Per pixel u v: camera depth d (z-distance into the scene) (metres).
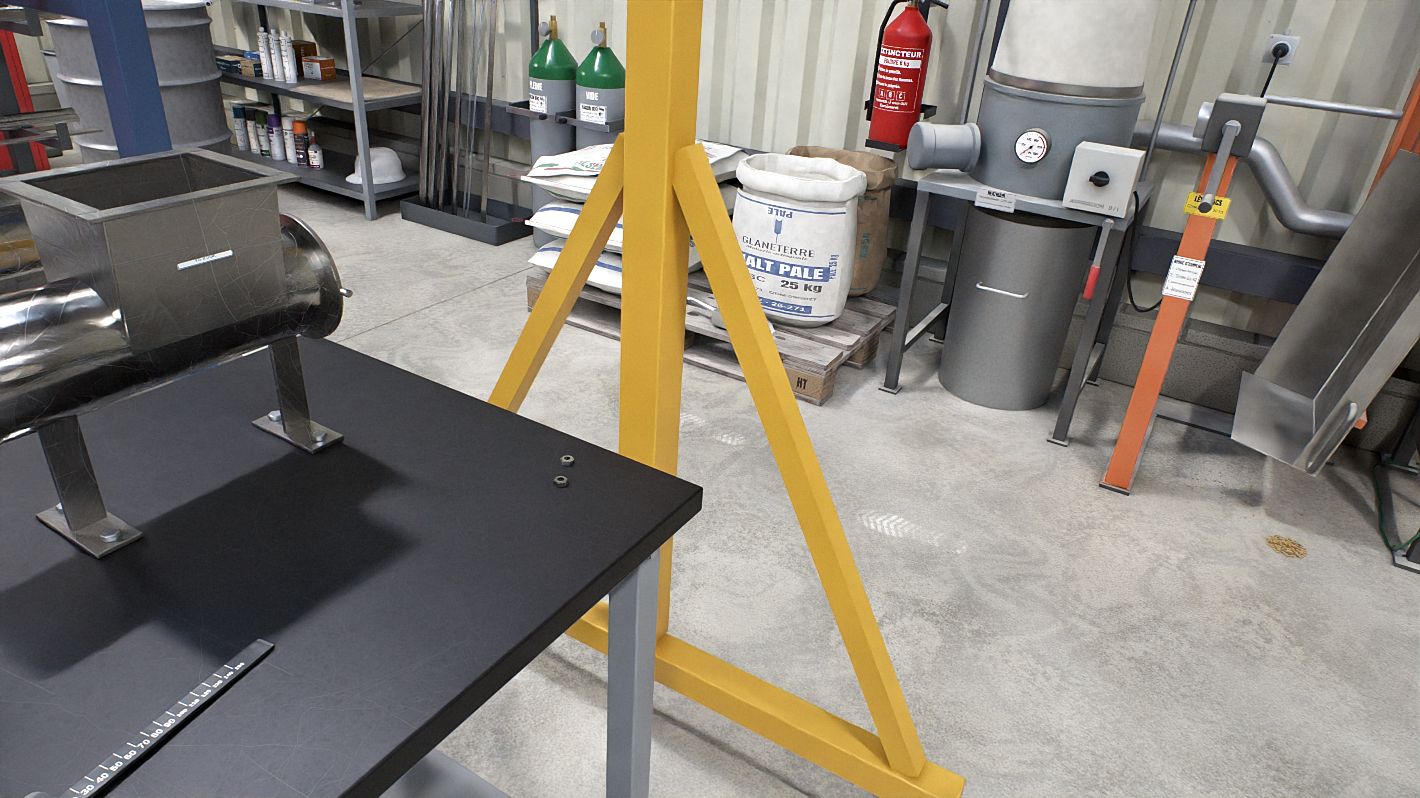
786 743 1.455
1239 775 1.640
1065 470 2.557
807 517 1.271
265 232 0.805
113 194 0.799
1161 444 2.728
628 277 1.261
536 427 1.014
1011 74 2.476
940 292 3.302
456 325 3.179
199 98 4.007
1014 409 2.859
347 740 0.622
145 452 0.921
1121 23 2.322
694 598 1.976
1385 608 2.095
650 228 1.209
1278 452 2.299
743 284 1.202
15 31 2.582
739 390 2.871
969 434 2.709
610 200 1.246
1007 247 2.639
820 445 2.596
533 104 3.659
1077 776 1.616
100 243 0.697
